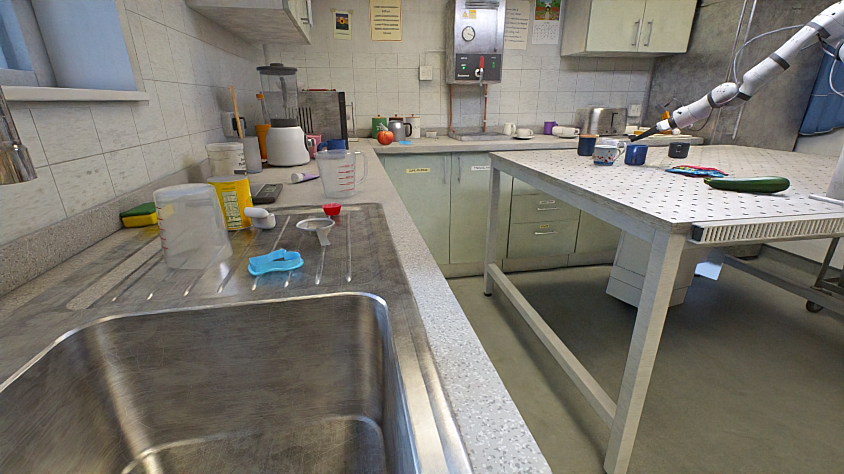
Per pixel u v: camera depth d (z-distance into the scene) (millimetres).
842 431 1375
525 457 277
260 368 517
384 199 998
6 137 200
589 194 1182
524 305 1793
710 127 2458
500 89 2731
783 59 1243
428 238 2383
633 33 2456
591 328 2001
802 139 2562
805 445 1320
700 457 1279
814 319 2070
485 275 2302
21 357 385
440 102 2682
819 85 2402
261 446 518
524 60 2693
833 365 1713
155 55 998
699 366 1712
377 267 591
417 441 287
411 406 320
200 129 1266
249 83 1960
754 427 1394
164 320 473
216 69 1468
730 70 2316
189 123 1181
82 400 436
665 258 917
